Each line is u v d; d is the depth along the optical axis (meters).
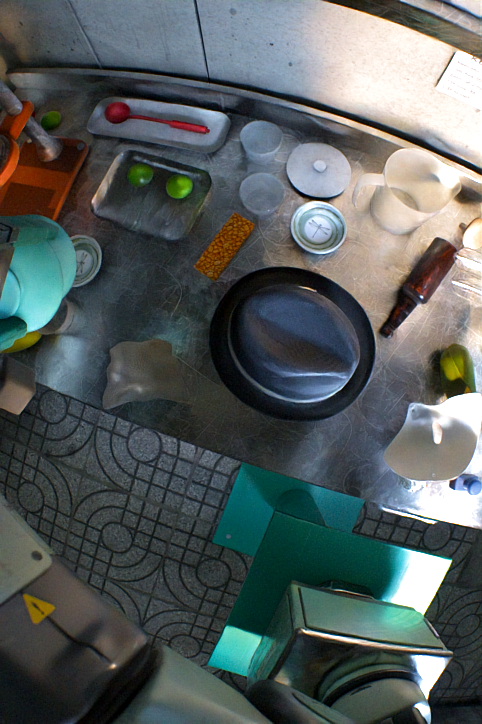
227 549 1.557
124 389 0.708
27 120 0.604
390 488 0.708
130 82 0.707
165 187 0.744
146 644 0.137
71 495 1.589
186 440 0.725
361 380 0.712
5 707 0.093
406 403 0.714
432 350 0.716
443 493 0.703
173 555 1.563
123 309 0.739
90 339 0.739
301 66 0.592
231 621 0.711
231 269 0.735
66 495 1.589
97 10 0.525
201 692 0.117
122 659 0.113
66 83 0.740
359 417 0.716
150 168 0.735
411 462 0.683
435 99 0.545
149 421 0.728
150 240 0.743
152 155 0.736
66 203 0.754
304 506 1.306
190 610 1.549
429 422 0.681
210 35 0.566
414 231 0.727
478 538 1.517
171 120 0.751
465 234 0.682
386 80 0.551
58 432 1.602
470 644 1.486
